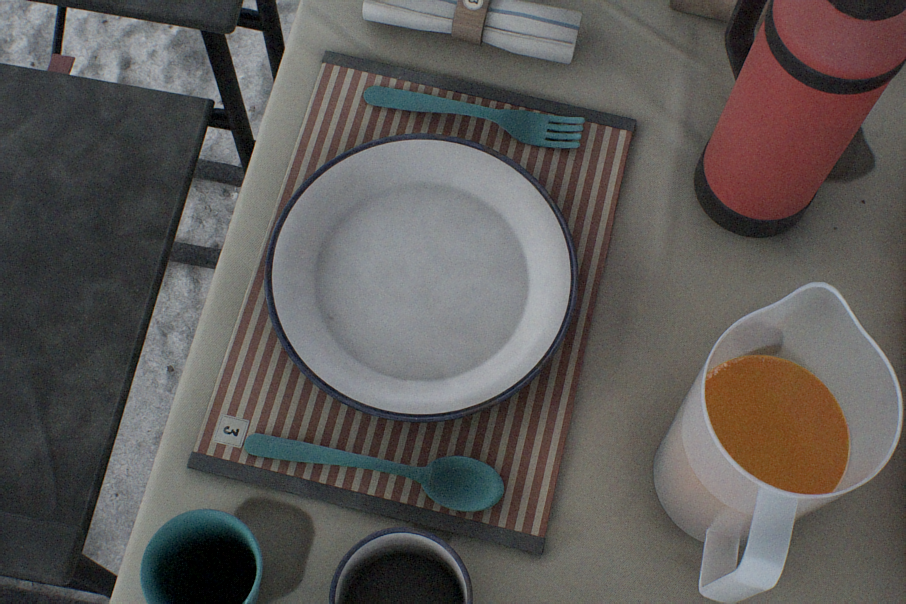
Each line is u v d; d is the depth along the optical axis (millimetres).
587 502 875
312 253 929
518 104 989
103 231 1243
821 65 734
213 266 1698
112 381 1184
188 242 1724
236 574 845
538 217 934
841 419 781
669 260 946
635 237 953
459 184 955
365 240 937
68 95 1298
